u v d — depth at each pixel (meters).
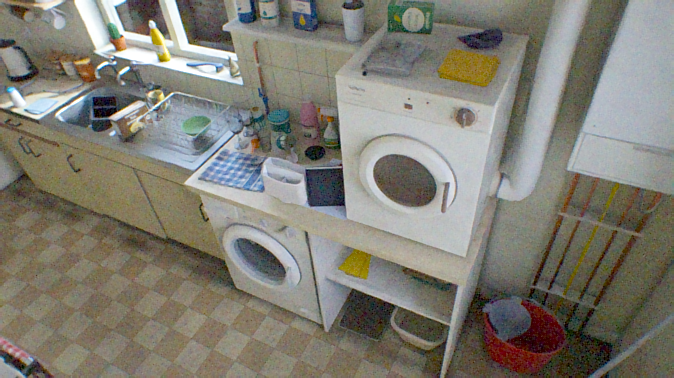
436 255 1.721
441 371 2.214
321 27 1.910
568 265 2.184
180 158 2.258
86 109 2.779
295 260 2.217
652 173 1.399
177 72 2.586
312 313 2.499
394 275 2.215
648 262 1.965
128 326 2.637
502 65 1.377
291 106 2.342
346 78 1.397
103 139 2.409
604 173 1.471
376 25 1.833
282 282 2.343
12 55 2.849
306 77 2.169
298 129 2.361
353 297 2.664
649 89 1.245
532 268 2.307
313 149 2.185
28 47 3.149
